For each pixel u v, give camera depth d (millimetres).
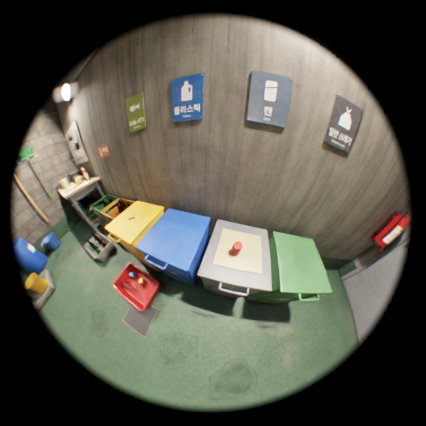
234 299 803
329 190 439
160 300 751
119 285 732
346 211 447
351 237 528
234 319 657
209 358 398
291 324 539
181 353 416
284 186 547
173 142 569
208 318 667
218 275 454
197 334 553
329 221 551
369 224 382
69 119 494
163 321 606
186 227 693
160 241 590
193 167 651
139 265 1000
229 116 406
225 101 360
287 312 637
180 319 642
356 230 472
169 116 462
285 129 362
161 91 362
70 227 1191
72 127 558
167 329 558
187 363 355
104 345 287
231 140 486
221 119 426
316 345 307
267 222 754
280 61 158
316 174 427
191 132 507
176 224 710
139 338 444
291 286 379
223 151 537
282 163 473
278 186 561
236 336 538
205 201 804
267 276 438
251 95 309
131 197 1083
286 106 290
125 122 516
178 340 498
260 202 670
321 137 307
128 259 1032
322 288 330
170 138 555
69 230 1168
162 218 751
